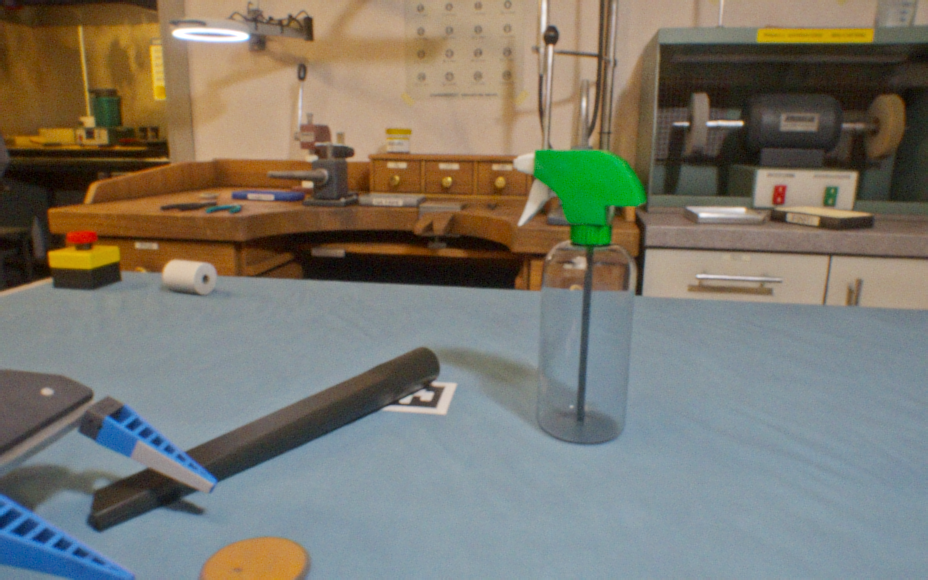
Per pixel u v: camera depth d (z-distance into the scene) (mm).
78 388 387
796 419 546
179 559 357
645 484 441
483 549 370
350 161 1707
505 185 1493
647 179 1293
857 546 374
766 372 656
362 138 1720
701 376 643
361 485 436
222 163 1768
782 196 1216
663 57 1452
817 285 1077
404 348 715
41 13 4474
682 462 472
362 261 1701
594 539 380
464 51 1625
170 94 1784
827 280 1078
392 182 1535
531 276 1103
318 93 1713
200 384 607
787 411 562
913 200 1349
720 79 1465
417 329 786
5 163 429
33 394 363
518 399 580
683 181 1528
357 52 1671
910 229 1086
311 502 415
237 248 1203
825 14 1471
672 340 756
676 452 487
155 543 371
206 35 1405
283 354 692
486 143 1667
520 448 489
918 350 728
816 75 1430
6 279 4097
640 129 1492
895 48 1235
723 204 1243
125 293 945
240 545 363
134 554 360
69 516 395
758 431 523
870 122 1324
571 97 1607
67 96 4595
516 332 779
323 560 359
